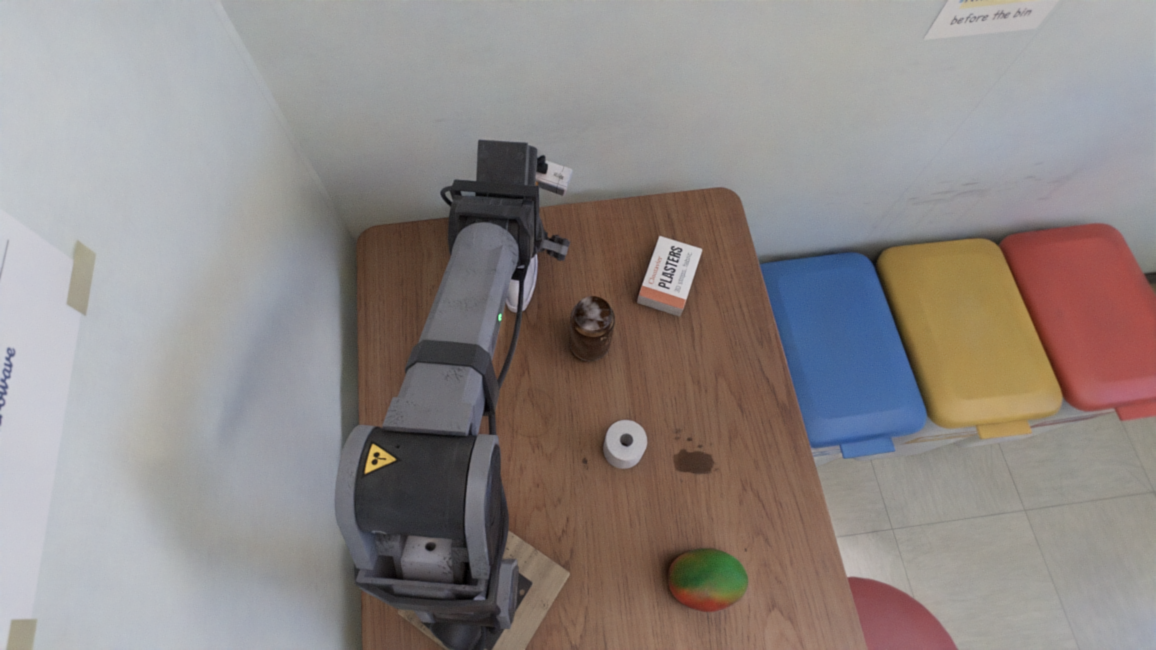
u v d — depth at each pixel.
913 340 1.169
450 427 0.382
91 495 0.364
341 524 0.366
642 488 0.796
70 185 0.378
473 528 0.360
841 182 1.058
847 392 1.124
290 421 0.670
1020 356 1.151
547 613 0.742
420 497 0.358
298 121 0.776
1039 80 0.888
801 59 0.792
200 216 0.530
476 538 0.366
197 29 0.566
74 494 0.351
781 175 1.017
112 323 0.401
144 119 0.464
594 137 0.874
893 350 1.156
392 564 0.432
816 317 1.178
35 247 0.341
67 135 0.380
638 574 0.759
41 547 0.320
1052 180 1.143
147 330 0.437
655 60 0.762
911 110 0.911
